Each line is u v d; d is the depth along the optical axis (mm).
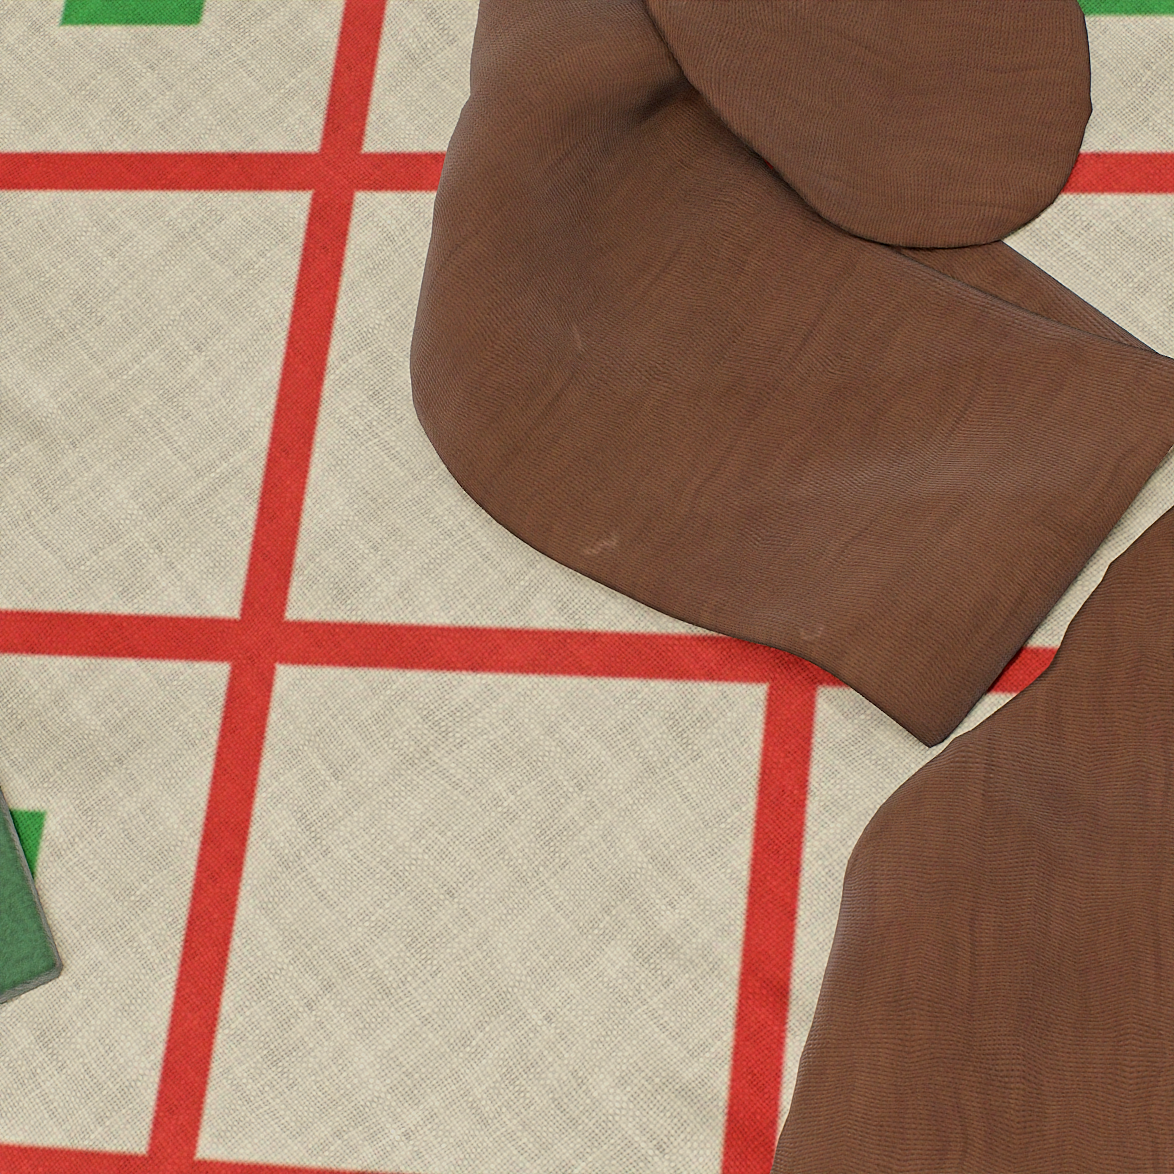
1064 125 426
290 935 401
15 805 417
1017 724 386
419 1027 392
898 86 433
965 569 390
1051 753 386
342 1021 394
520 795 403
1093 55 433
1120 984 373
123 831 412
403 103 452
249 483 430
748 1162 376
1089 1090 368
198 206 452
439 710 410
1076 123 427
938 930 371
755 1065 381
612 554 409
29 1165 395
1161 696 388
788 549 401
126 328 445
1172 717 387
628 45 425
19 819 416
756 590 399
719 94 422
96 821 413
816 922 388
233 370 439
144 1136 393
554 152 422
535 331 415
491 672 411
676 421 416
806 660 403
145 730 417
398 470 427
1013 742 385
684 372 419
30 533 434
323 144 452
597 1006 389
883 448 408
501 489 411
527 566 416
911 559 392
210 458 433
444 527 421
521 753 405
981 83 430
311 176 450
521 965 393
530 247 418
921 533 395
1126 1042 370
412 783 406
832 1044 369
